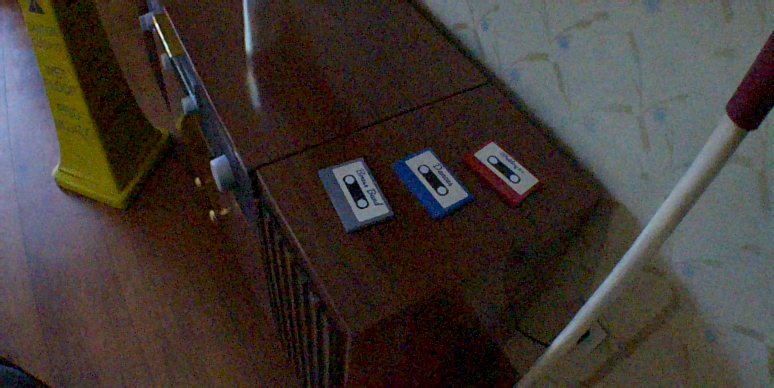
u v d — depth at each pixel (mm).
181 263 1443
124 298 1358
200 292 1397
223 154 865
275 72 839
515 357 1214
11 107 1740
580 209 729
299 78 835
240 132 756
